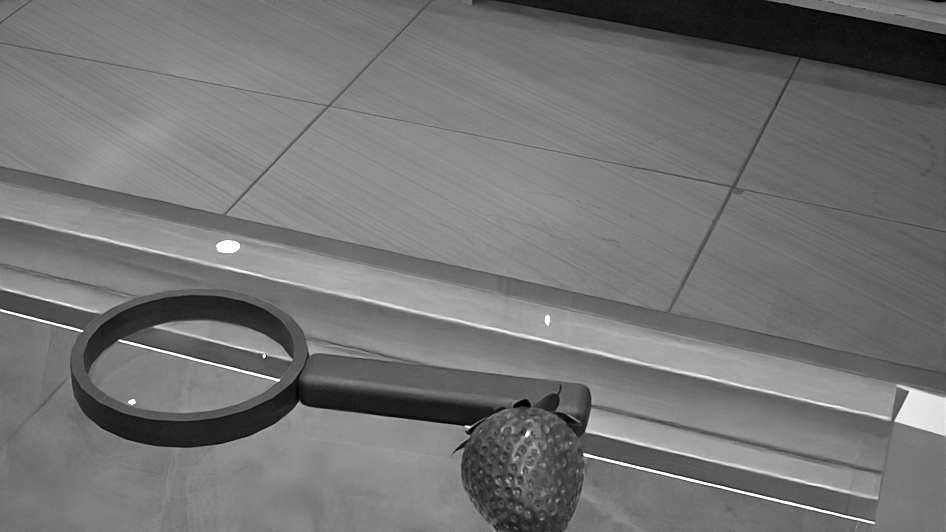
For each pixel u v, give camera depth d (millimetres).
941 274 2498
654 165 2719
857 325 2390
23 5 3119
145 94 2854
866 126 2845
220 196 2608
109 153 2700
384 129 2782
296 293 679
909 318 2407
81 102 2828
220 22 3074
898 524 528
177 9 3112
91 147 2713
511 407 568
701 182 2682
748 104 2890
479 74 2943
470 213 2589
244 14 3101
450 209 2596
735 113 2863
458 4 3158
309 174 2665
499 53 3007
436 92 2887
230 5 3130
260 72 2926
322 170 2675
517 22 3106
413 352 674
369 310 671
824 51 3015
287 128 2776
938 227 2603
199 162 2685
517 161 2714
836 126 2841
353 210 2586
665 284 2455
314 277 681
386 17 3106
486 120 2817
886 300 2441
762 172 2714
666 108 2868
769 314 2405
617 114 2846
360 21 3091
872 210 2635
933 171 2736
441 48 3016
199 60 2956
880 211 2633
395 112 2829
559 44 3042
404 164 2697
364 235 2533
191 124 2779
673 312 2402
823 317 2403
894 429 514
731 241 2550
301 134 2766
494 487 533
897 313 2416
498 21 3107
